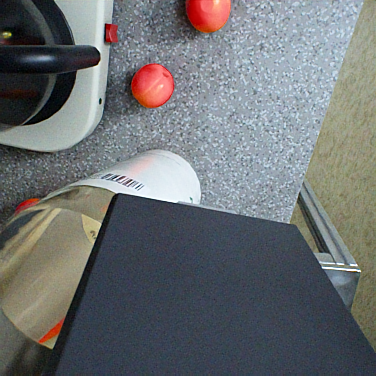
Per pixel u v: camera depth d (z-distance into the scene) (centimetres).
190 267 6.6
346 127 126.0
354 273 65.0
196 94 38.1
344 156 130.0
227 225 8.5
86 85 34.6
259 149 39.8
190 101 38.5
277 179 41.0
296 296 6.5
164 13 35.4
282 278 7.0
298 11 34.4
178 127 39.7
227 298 6.0
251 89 37.4
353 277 65.3
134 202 8.5
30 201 42.2
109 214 7.8
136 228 7.4
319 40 35.1
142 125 39.9
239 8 34.7
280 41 35.5
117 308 5.3
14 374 126.4
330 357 5.4
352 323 6.2
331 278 65.8
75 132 36.5
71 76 34.2
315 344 5.5
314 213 85.7
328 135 127.6
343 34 34.8
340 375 5.1
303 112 37.9
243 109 38.3
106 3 32.6
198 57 36.7
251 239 8.1
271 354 5.1
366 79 119.5
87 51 26.3
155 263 6.5
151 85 33.9
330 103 123.4
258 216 43.0
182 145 40.4
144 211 8.2
